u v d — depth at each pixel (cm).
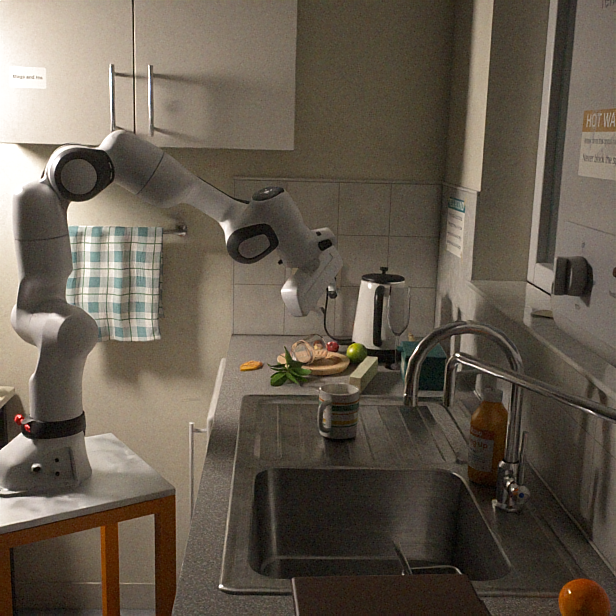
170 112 208.4
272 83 207.7
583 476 130.9
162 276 243.5
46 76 205.8
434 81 238.8
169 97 207.7
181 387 255.5
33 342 174.9
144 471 187.1
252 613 106.0
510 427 134.8
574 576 116.5
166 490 178.0
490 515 134.8
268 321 251.2
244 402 187.5
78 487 177.9
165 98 207.7
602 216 74.4
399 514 154.5
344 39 235.7
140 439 258.6
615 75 72.1
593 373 126.2
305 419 179.8
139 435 258.3
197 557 119.6
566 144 83.9
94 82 206.4
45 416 176.1
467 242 211.7
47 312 171.0
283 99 208.6
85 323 168.9
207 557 119.7
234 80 207.3
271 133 210.2
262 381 205.1
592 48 77.5
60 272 170.8
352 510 154.1
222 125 209.5
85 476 181.9
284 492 153.2
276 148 211.0
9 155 239.8
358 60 237.0
